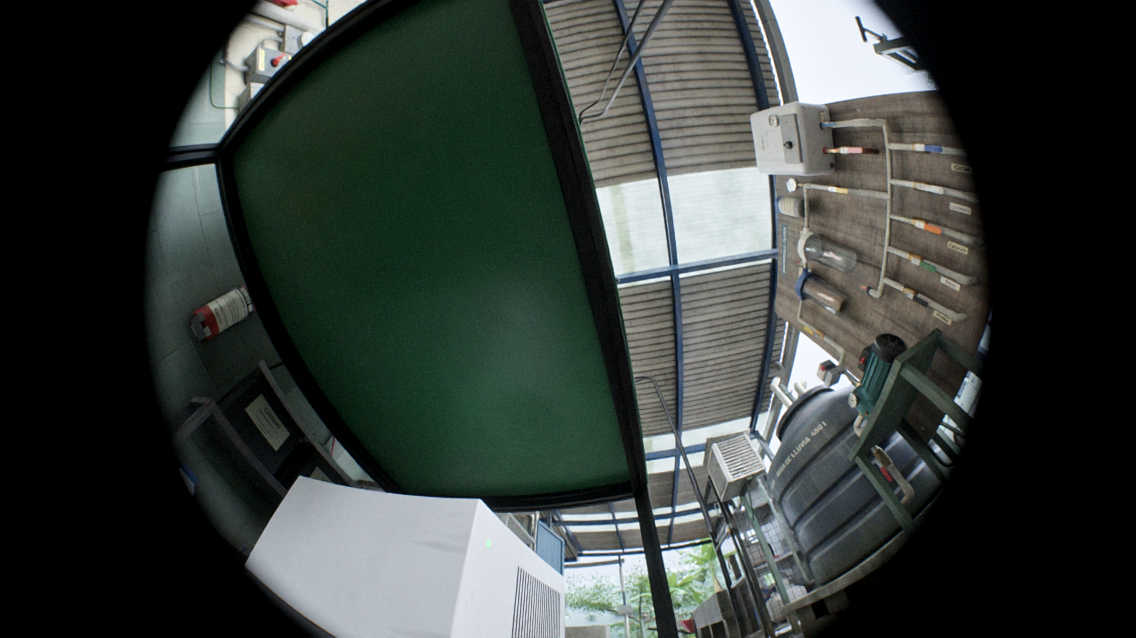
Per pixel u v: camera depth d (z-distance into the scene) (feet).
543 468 2.359
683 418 9.487
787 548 4.056
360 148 1.349
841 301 2.795
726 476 5.147
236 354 1.914
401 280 1.677
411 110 1.289
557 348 1.855
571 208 1.385
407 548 0.662
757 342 8.038
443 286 1.694
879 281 2.245
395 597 0.473
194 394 1.185
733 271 7.240
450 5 1.036
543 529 10.168
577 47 5.391
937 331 1.270
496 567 0.750
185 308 1.255
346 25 0.896
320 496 0.860
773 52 4.456
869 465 1.577
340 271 1.647
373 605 0.425
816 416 2.983
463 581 0.561
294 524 0.672
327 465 2.280
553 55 1.090
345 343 1.871
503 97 1.291
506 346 1.851
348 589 0.457
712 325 7.946
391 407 2.109
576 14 4.982
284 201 1.429
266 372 1.862
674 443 10.083
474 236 1.580
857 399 2.010
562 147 1.301
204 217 1.520
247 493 1.401
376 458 2.448
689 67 5.275
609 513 12.931
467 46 1.160
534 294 1.714
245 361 2.030
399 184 1.451
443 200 1.498
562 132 1.272
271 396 1.857
